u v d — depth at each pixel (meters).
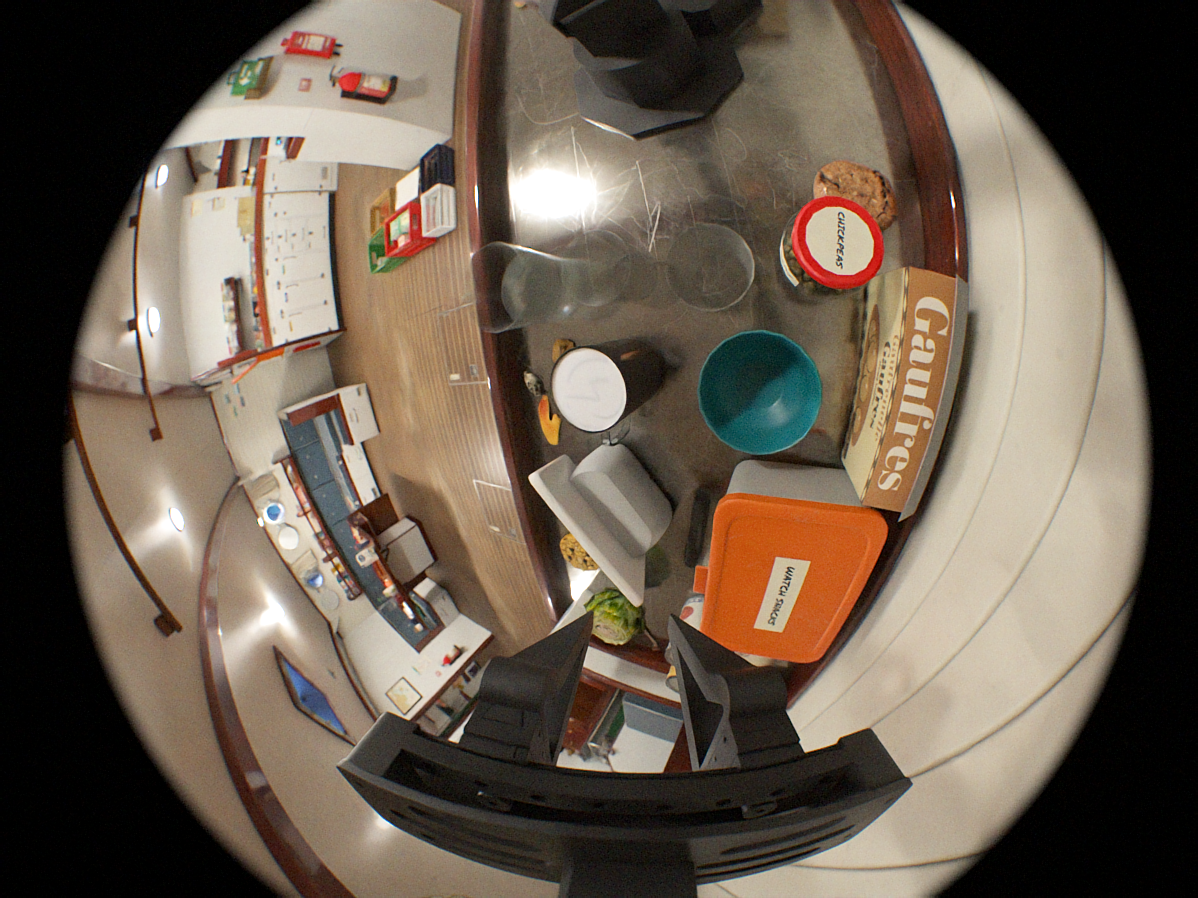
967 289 0.101
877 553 0.208
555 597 0.640
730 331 0.300
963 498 0.143
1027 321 0.061
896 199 0.148
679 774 0.051
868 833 0.068
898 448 0.179
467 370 1.791
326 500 3.229
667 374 0.355
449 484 2.480
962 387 0.148
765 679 0.071
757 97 0.155
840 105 0.119
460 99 0.922
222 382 1.735
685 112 0.191
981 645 0.081
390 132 0.822
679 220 0.268
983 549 0.108
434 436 2.289
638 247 0.301
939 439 0.153
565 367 0.284
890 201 0.145
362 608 3.787
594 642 0.643
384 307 1.976
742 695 0.068
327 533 3.171
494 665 0.077
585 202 0.298
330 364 3.075
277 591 1.979
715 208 0.245
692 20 0.097
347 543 3.546
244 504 2.044
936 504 0.183
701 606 0.457
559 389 0.298
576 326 0.381
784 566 0.263
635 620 0.461
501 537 2.417
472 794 0.052
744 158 0.203
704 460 0.380
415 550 3.168
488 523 2.425
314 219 1.672
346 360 2.724
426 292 1.685
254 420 2.222
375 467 3.386
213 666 0.344
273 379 2.379
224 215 0.889
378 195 1.510
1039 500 0.062
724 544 0.284
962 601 0.117
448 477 2.438
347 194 1.667
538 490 0.317
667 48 0.114
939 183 0.093
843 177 0.158
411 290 1.746
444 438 2.224
